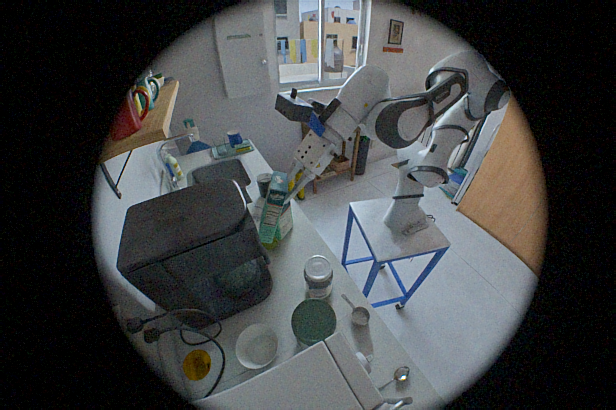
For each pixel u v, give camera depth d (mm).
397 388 418
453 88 394
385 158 3076
